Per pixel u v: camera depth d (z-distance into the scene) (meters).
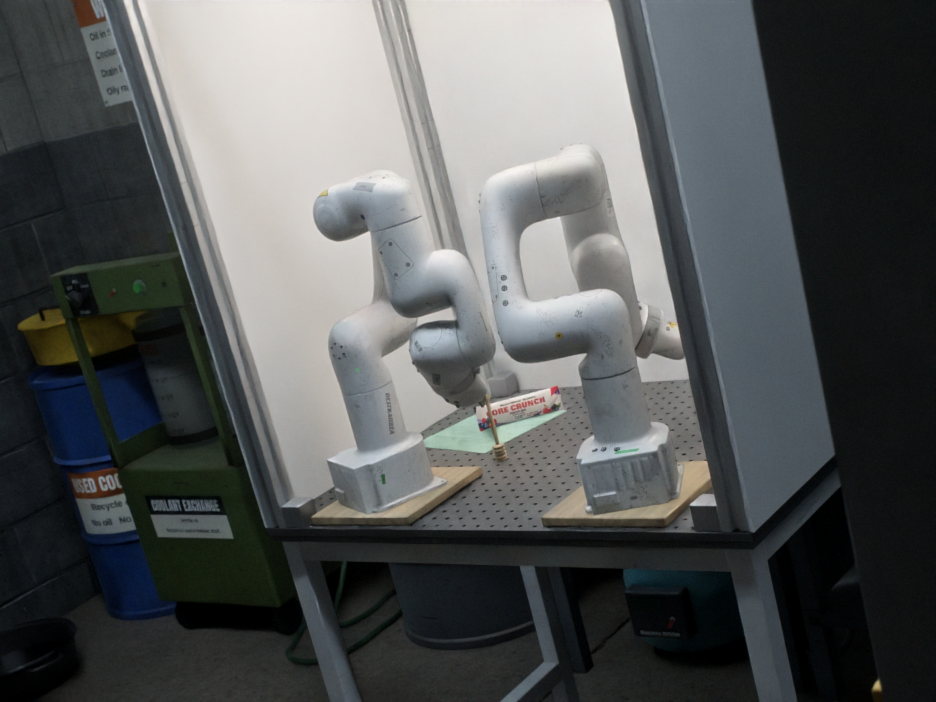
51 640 4.351
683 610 3.193
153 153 2.243
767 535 1.932
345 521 2.324
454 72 2.646
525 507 2.196
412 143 2.704
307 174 2.505
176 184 2.240
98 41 4.371
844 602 2.981
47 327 4.235
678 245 1.811
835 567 3.599
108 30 4.331
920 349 0.830
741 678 3.193
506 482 2.327
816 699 3.033
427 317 2.743
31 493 4.611
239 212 2.382
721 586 3.217
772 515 1.942
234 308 2.315
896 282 0.823
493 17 2.561
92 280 3.907
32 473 4.615
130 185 4.529
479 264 2.771
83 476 4.361
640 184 2.520
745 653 3.296
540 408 2.614
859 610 2.933
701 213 1.803
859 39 0.786
